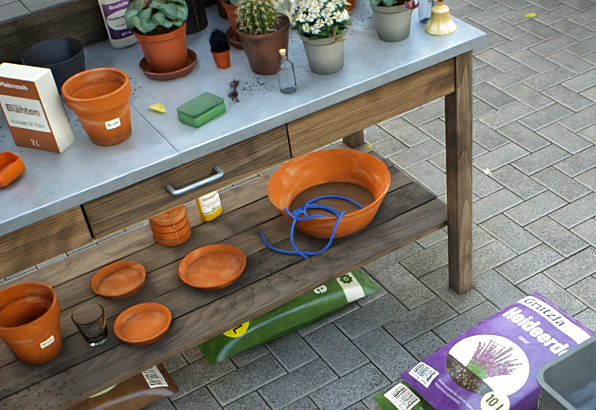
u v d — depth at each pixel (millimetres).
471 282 2833
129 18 2107
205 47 2307
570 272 2879
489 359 2148
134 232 2764
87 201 1881
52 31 2291
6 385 2315
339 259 2594
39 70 1889
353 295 2773
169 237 2675
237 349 2643
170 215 2631
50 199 1846
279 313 2684
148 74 2185
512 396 2071
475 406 2066
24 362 2363
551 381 1619
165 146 1965
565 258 2939
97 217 1952
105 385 2300
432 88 2298
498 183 3276
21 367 2360
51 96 1910
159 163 1928
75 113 1937
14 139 2001
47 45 2213
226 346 2629
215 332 2414
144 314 2469
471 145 2489
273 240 2683
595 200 3150
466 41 2230
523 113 3609
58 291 2580
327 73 2149
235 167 2084
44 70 1887
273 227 2731
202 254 2642
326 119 2161
